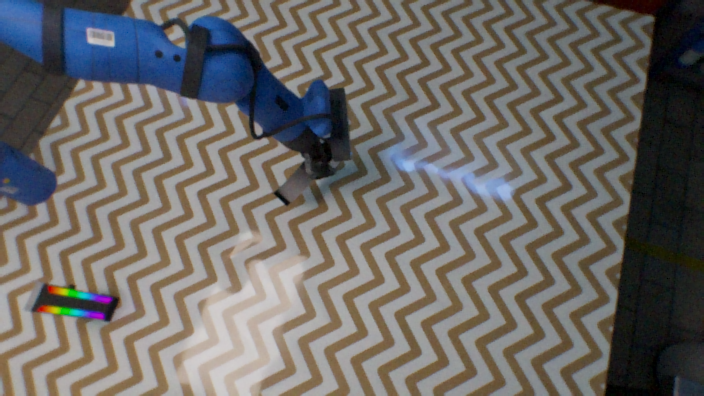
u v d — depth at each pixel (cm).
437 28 103.8
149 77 44.8
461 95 97.2
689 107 190.9
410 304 81.5
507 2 106.2
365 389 76.5
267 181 90.8
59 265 85.4
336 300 82.0
